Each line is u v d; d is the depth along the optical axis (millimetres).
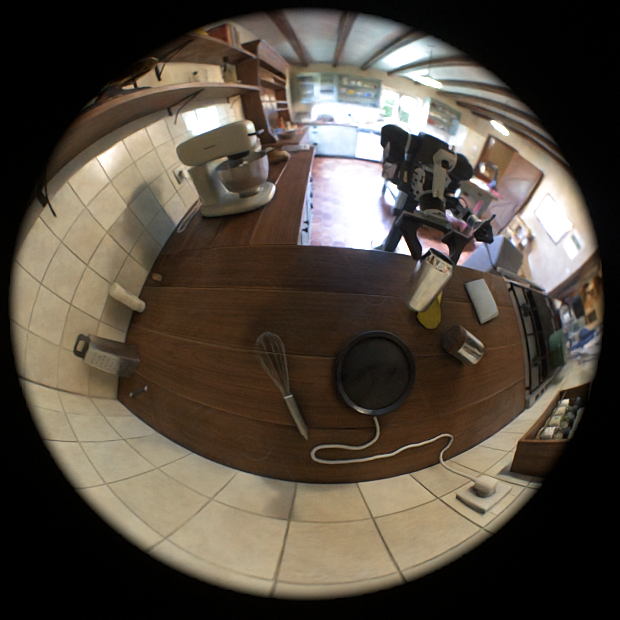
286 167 758
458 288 396
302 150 907
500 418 197
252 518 95
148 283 458
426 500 94
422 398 285
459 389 277
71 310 141
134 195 306
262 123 862
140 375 318
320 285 414
